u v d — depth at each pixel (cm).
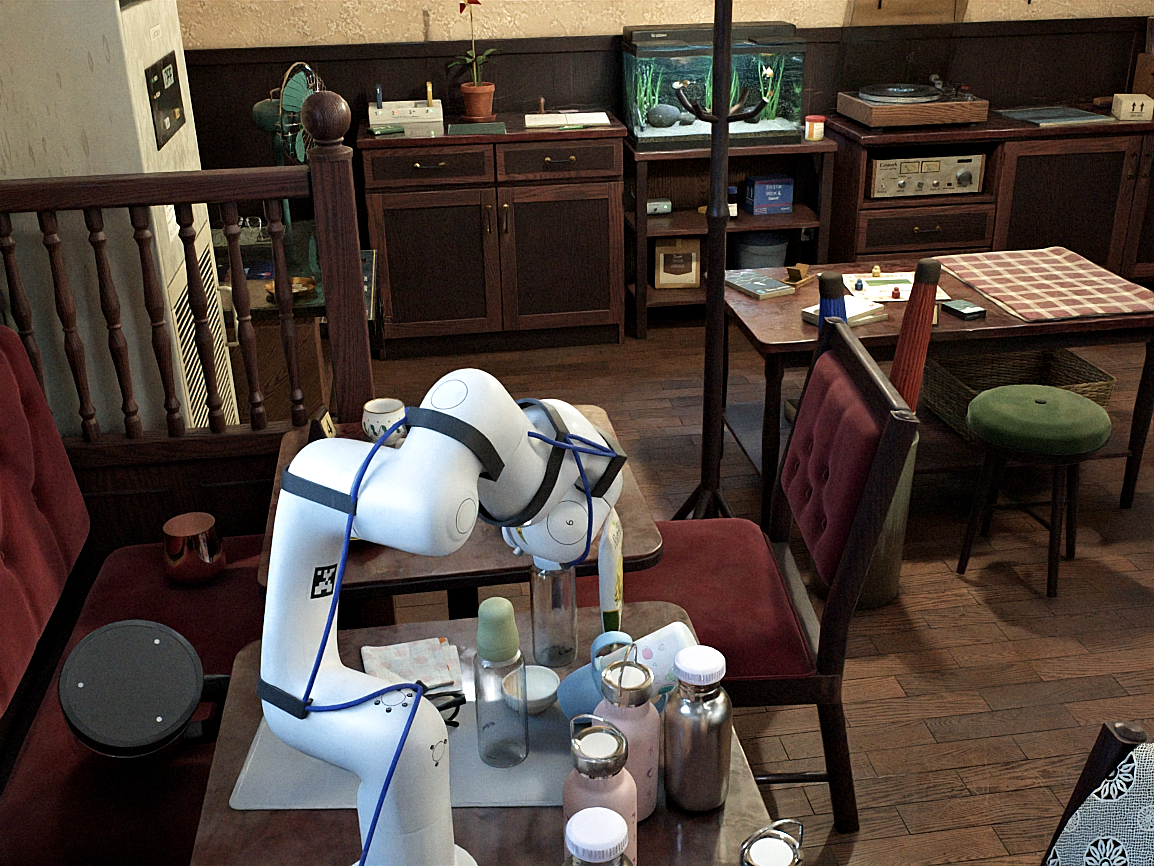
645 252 434.2
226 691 155.3
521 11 430.3
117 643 150.9
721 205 240.3
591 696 135.5
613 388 403.5
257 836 123.8
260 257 342.0
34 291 220.2
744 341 443.4
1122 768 109.2
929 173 433.3
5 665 173.4
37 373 216.3
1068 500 286.6
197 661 153.1
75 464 222.8
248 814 126.8
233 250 212.6
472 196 410.5
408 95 435.7
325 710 98.3
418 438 95.8
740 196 467.1
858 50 453.4
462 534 95.6
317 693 100.0
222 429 225.8
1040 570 291.0
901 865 203.8
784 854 98.0
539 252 422.8
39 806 160.1
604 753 110.0
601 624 158.6
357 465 96.5
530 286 427.4
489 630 125.9
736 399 392.7
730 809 126.1
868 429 187.4
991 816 214.2
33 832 155.7
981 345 292.9
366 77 430.9
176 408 222.7
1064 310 294.0
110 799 161.1
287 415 302.4
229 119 429.8
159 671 150.8
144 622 153.5
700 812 125.8
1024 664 255.9
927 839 209.3
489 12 428.8
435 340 432.8
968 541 284.0
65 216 215.6
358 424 220.6
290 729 100.3
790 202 453.0
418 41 429.3
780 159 463.4
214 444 225.2
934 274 255.5
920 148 447.8
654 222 444.0
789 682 197.0
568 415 109.4
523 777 131.1
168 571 208.4
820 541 198.5
